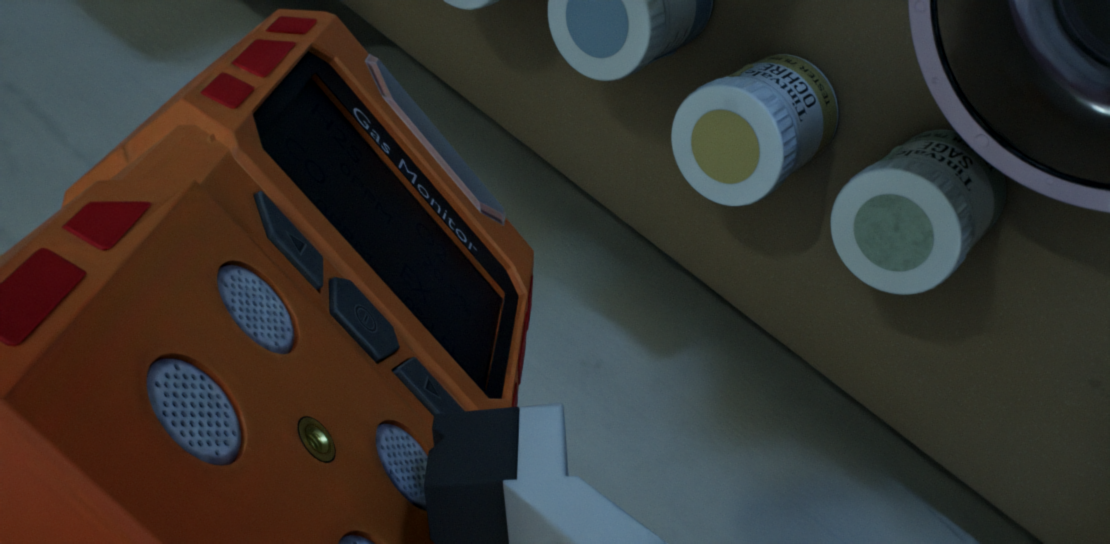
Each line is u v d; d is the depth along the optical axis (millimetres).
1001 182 480
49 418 100
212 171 147
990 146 426
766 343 613
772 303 570
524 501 121
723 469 540
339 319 151
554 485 124
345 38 208
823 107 502
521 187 637
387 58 679
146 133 162
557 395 537
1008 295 504
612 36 498
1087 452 510
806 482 552
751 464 548
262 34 192
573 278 598
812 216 541
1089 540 525
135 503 103
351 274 160
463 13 611
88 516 101
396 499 137
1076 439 511
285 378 132
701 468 535
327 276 156
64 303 111
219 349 125
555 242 614
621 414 542
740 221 563
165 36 625
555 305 579
